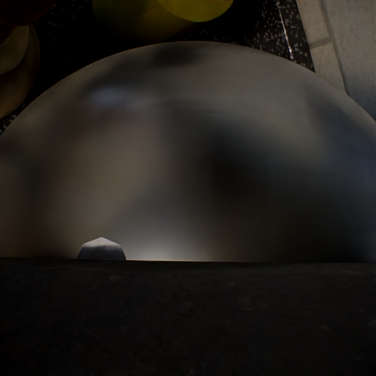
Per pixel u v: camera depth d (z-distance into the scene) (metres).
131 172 0.111
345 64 0.442
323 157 0.117
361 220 0.115
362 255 0.114
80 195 0.112
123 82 0.124
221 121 0.115
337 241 0.112
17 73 0.402
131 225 0.108
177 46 0.136
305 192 0.112
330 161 0.117
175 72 0.124
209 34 0.489
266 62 0.132
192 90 0.120
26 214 0.115
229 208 0.108
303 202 0.111
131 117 0.117
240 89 0.121
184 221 0.107
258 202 0.109
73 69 0.446
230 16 0.497
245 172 0.111
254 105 0.119
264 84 0.124
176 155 0.112
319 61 0.462
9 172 0.123
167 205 0.108
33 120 0.128
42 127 0.124
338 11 0.432
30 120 0.129
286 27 0.457
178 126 0.115
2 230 0.118
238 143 0.113
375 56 0.417
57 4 0.442
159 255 0.106
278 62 0.135
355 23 0.423
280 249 0.108
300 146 0.116
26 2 0.288
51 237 0.112
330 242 0.111
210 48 0.134
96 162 0.114
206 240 0.107
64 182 0.114
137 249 0.107
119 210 0.109
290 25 0.459
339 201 0.114
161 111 0.117
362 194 0.118
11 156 0.125
